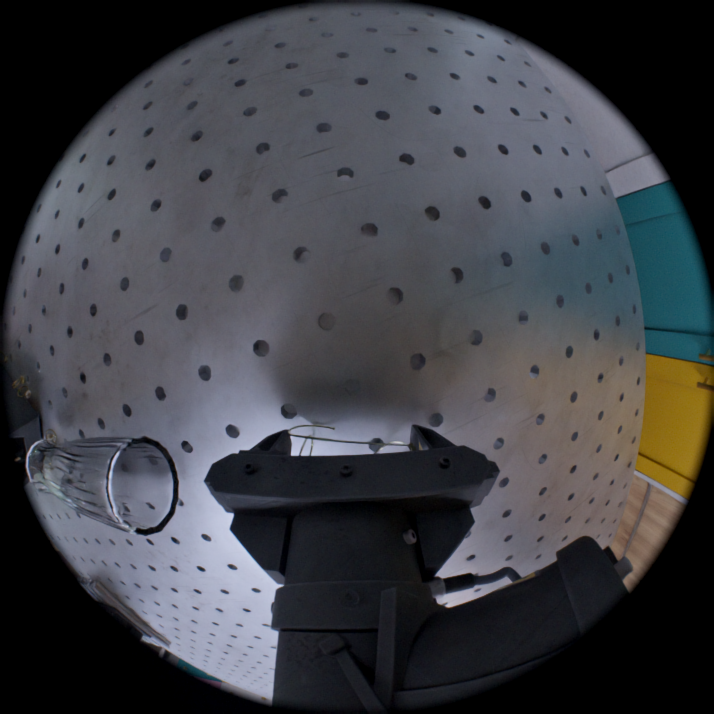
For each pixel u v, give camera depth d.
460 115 0.154
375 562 0.069
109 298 0.154
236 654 0.248
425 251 0.172
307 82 0.140
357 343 0.178
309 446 0.186
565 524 0.237
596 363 0.200
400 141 0.157
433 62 0.141
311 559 0.072
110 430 0.171
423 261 0.173
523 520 0.222
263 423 0.181
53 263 0.138
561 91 0.255
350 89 0.145
